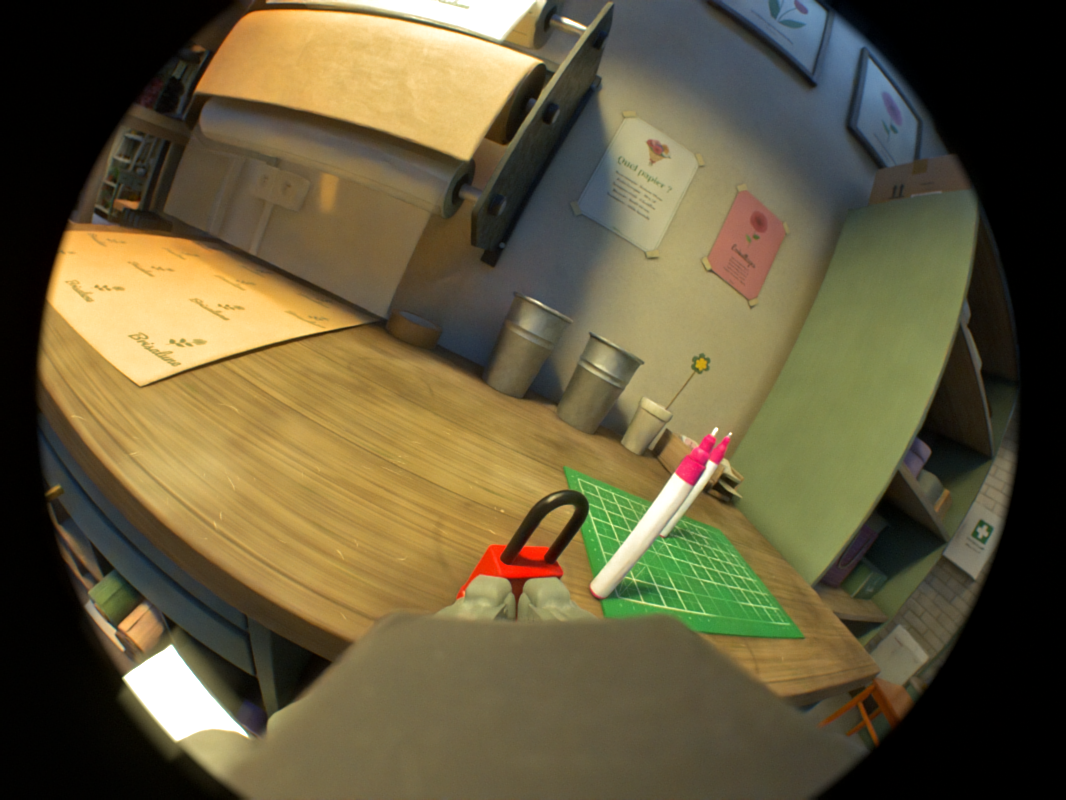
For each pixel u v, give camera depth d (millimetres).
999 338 341
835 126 533
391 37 267
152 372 144
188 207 563
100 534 129
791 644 217
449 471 266
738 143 578
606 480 423
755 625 229
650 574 251
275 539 123
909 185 389
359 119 302
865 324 484
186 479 112
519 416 496
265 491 142
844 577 594
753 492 644
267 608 100
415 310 689
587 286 684
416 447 273
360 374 344
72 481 115
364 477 202
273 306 381
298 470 172
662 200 626
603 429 696
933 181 318
